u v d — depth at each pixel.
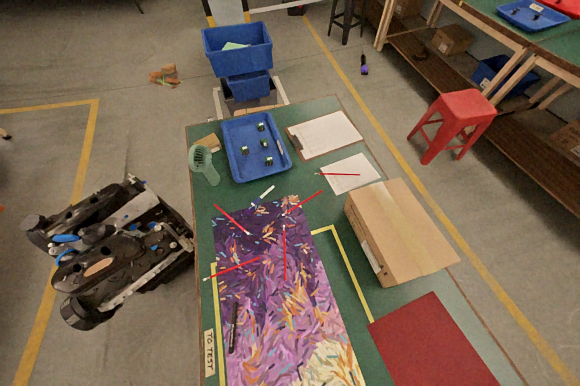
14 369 1.264
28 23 3.014
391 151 1.963
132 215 1.126
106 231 0.961
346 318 0.677
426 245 0.647
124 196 1.063
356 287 0.719
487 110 1.542
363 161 0.977
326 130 1.071
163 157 1.957
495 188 1.760
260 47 1.760
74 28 3.001
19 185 1.823
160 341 1.286
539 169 1.693
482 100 1.593
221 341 0.653
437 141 1.694
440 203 1.699
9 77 2.482
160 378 1.210
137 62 2.672
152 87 2.446
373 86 2.427
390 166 1.880
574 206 1.544
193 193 0.905
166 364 1.236
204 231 0.821
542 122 1.927
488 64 2.173
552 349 1.270
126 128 2.136
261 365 0.624
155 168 1.897
